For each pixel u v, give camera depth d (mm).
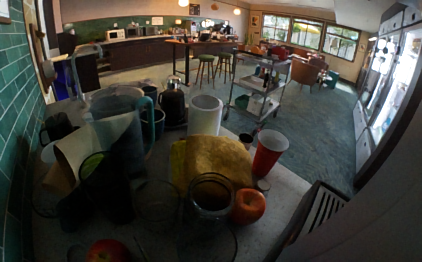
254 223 225
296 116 2242
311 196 205
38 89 611
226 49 6433
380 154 707
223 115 2138
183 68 4526
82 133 255
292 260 93
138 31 4106
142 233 244
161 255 208
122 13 4047
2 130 236
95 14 3620
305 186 301
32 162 347
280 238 190
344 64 4229
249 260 186
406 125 476
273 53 1817
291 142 1705
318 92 3230
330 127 1903
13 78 347
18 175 246
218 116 436
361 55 3502
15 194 204
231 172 292
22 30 454
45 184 217
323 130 1854
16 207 188
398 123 547
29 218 211
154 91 613
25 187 255
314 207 188
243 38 7830
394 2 694
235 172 294
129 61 4244
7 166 215
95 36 3884
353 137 1609
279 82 1860
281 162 1444
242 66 4975
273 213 260
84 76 2365
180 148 367
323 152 1468
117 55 3971
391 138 610
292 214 247
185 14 5263
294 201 273
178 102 513
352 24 3063
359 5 1522
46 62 713
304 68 2828
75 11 3268
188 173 282
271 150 295
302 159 1434
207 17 5880
